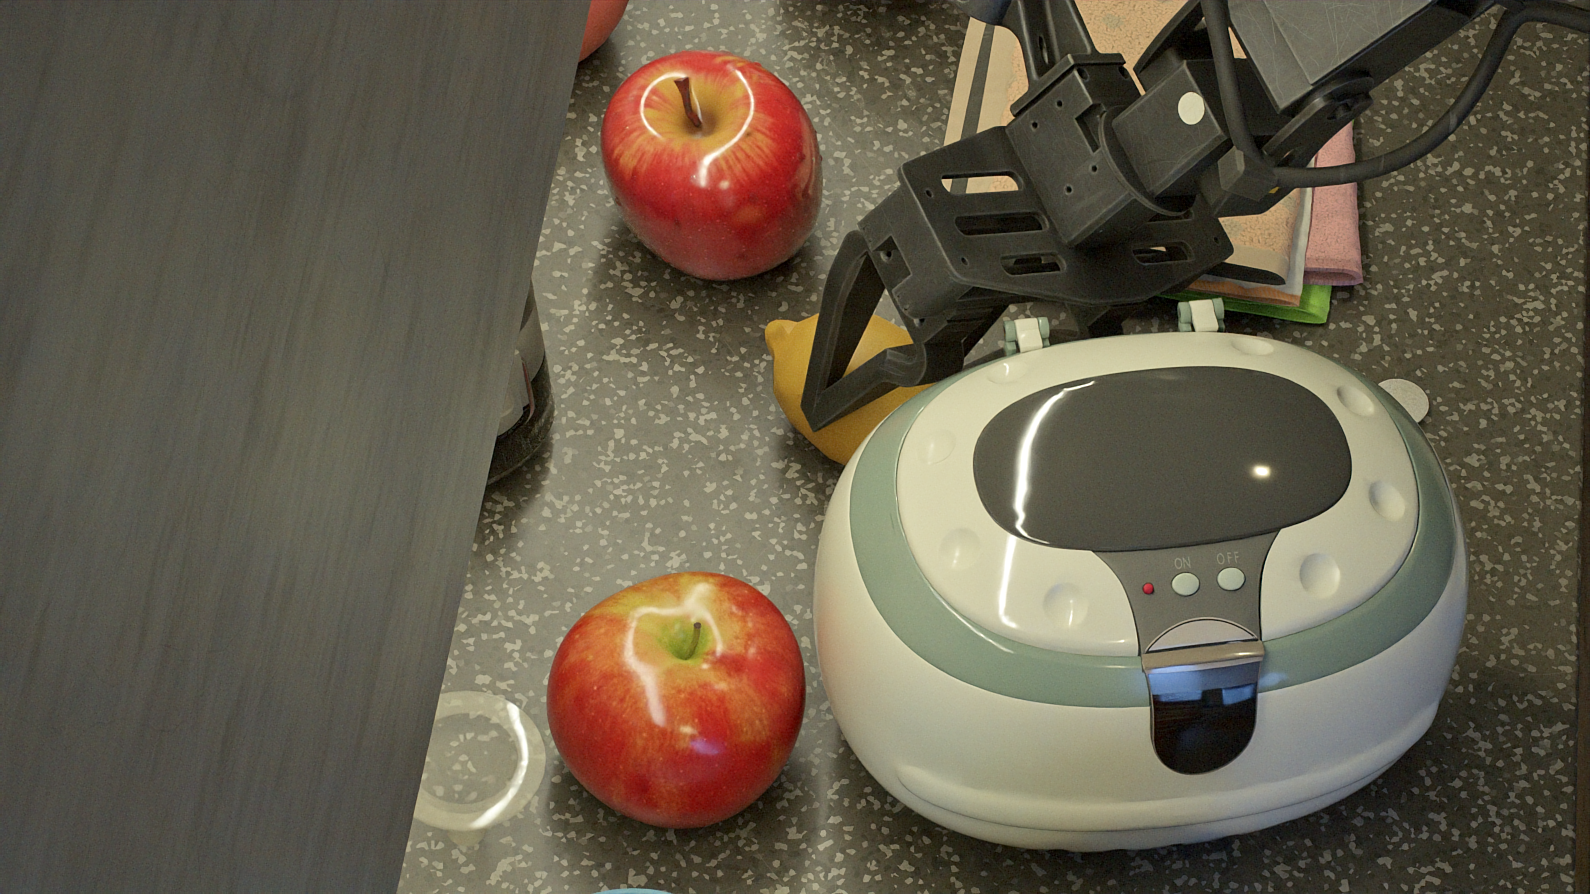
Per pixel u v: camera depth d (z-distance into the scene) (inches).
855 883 51.86
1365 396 50.73
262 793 20.91
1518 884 52.30
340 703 23.16
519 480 55.37
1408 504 49.81
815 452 55.88
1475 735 53.62
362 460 22.83
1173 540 48.68
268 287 19.26
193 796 19.00
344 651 23.06
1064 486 48.95
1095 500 48.83
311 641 21.85
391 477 24.02
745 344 56.93
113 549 16.54
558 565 54.57
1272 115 51.77
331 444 21.68
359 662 23.69
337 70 20.39
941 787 49.94
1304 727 49.40
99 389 15.91
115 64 15.47
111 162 15.62
